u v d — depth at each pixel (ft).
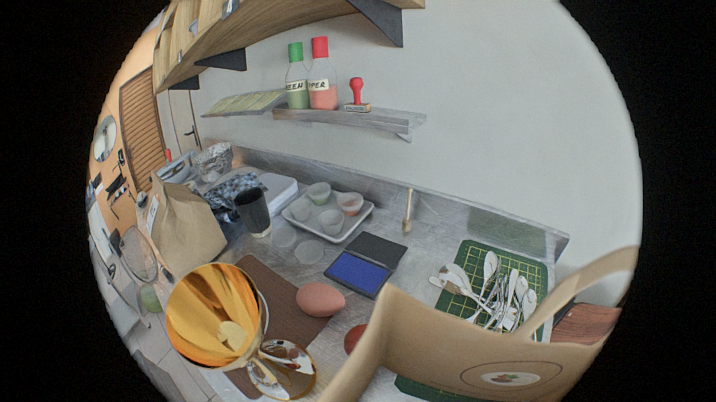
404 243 1.610
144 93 4.796
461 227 1.610
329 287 1.136
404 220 1.679
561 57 0.628
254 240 1.671
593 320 0.741
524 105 0.981
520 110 1.014
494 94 1.061
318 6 0.874
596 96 0.567
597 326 0.689
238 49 1.733
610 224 0.811
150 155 6.406
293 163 2.253
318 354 0.970
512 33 0.758
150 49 3.528
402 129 1.176
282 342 0.969
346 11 1.078
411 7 0.947
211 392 2.154
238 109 1.815
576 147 0.865
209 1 0.581
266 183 2.113
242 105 1.856
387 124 1.206
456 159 1.429
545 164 1.070
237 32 0.991
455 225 1.631
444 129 1.365
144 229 1.742
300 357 0.898
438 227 1.723
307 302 1.052
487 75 1.019
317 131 1.940
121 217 5.034
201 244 1.350
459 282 1.069
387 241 1.618
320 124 1.880
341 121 1.351
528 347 0.299
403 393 0.771
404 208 1.811
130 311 2.447
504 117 1.100
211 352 0.494
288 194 2.011
